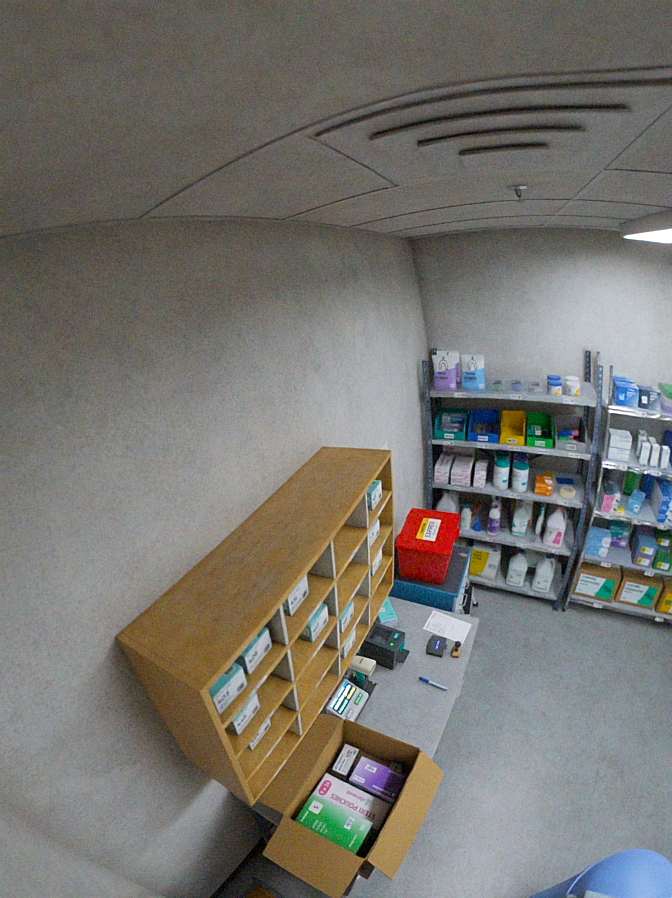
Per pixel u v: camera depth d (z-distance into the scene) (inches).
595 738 46.05
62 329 24.10
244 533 38.31
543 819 40.93
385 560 50.00
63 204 18.21
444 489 105.56
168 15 5.09
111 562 29.86
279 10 4.89
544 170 15.50
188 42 6.57
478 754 62.24
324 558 35.47
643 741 35.13
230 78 9.09
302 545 33.41
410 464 86.98
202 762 36.09
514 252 60.56
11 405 22.77
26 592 25.33
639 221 18.85
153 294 28.53
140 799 36.62
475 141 11.78
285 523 37.39
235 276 34.60
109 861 34.94
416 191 29.15
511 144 10.76
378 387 64.70
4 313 21.26
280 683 33.79
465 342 84.54
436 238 74.18
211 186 22.19
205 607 30.67
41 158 12.18
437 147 13.83
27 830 24.80
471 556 99.39
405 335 76.14
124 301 26.90
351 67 7.97
